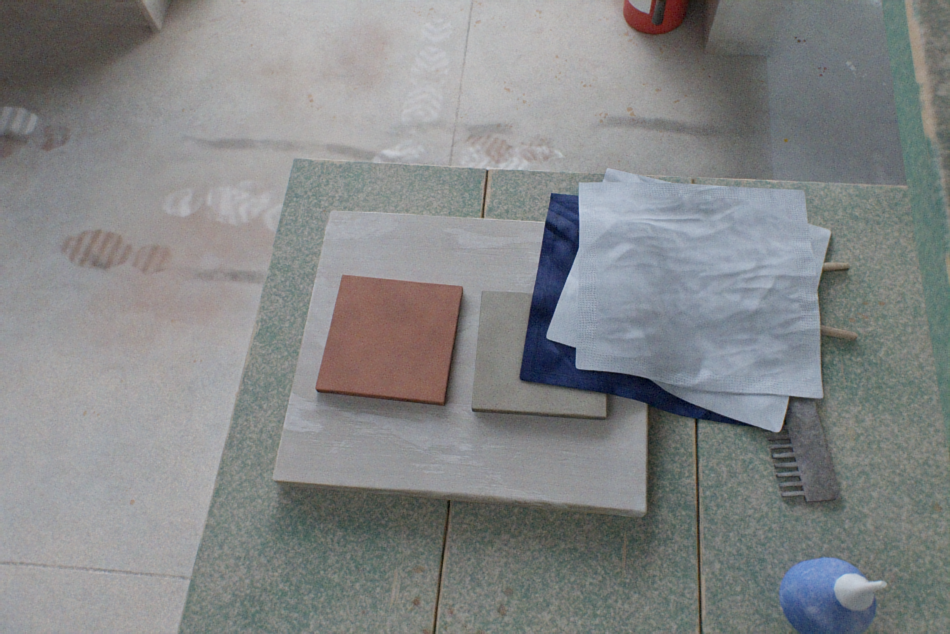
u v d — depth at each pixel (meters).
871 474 0.624
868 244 0.710
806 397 0.649
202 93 2.002
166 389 1.665
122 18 2.094
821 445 0.632
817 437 0.635
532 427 0.637
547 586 0.602
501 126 1.906
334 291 0.700
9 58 2.084
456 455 0.631
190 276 1.778
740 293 0.684
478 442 0.634
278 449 0.644
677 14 1.952
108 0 2.019
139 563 1.516
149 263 1.798
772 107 1.882
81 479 1.593
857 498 0.617
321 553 0.622
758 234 0.715
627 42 1.993
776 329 0.671
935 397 0.648
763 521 0.614
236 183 1.879
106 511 1.562
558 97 1.933
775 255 0.701
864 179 1.784
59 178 1.913
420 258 0.710
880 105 1.866
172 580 1.499
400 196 0.761
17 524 1.562
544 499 0.612
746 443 0.640
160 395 1.660
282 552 0.625
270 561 0.622
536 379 0.643
